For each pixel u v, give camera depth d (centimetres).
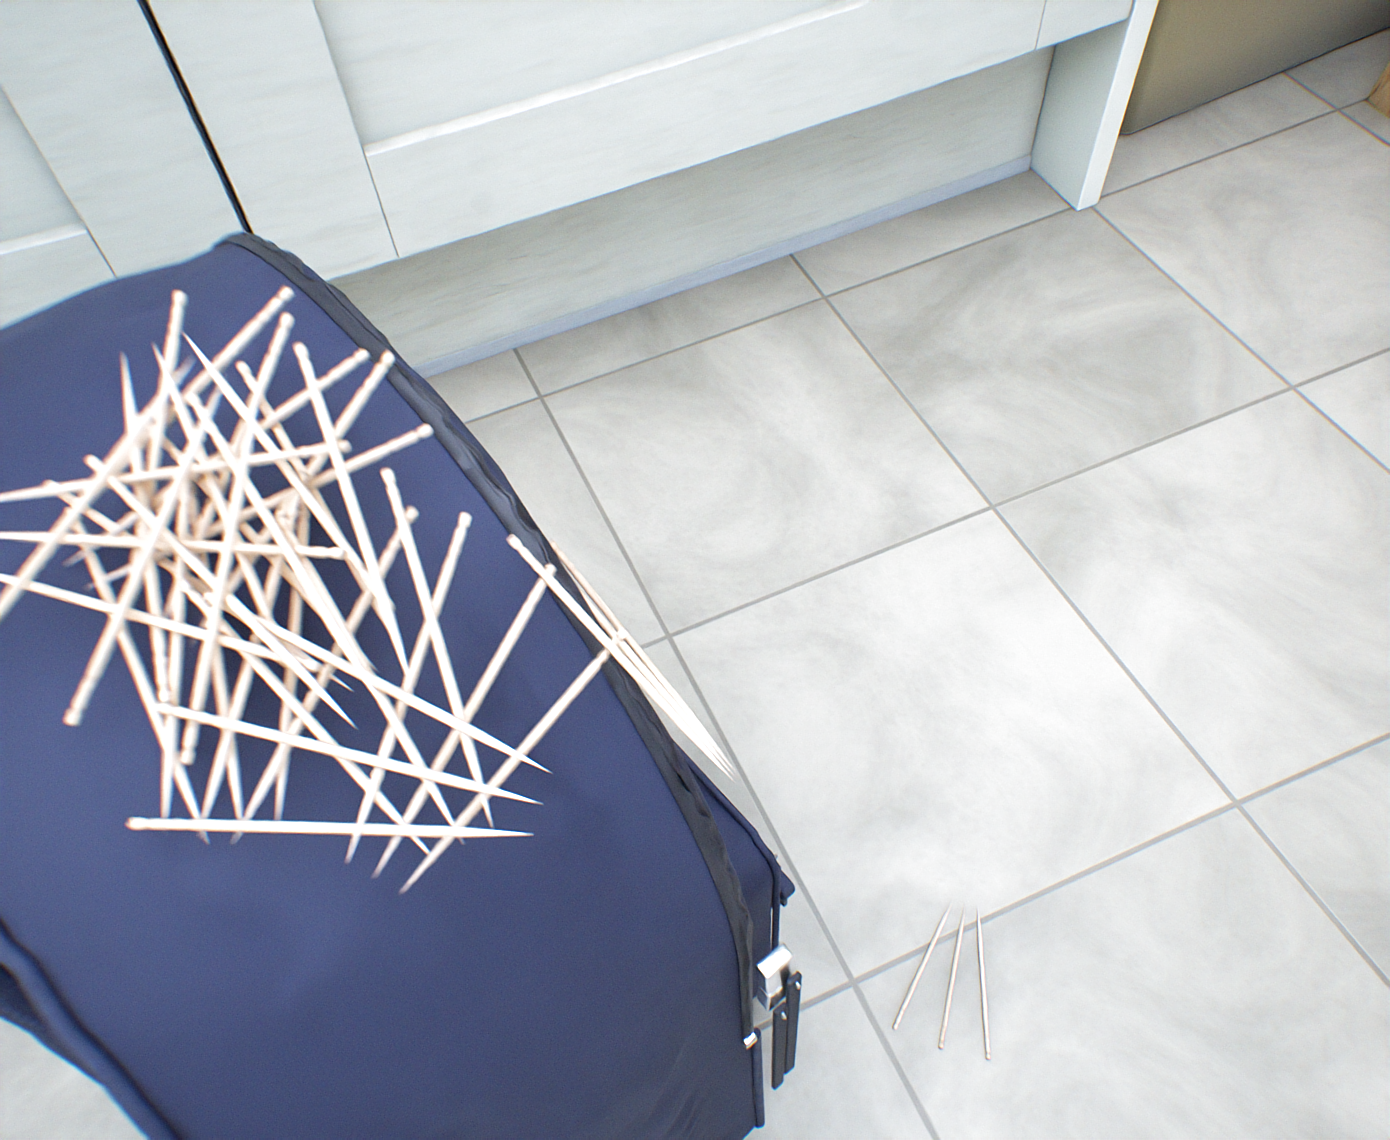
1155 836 62.2
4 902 22.4
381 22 60.2
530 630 26.0
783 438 80.1
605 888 27.2
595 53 66.1
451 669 22.8
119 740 23.3
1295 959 58.3
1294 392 79.8
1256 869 60.9
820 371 83.7
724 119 71.9
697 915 29.6
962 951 59.2
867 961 59.1
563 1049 28.1
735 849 45.5
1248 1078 55.3
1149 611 70.3
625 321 87.9
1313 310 84.1
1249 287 85.9
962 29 74.5
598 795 26.7
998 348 83.9
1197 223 90.3
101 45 55.3
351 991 24.3
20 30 53.7
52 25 54.0
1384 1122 54.1
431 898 24.7
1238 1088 55.1
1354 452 76.5
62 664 23.6
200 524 23.6
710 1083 40.2
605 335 87.1
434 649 25.0
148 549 21.9
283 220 65.1
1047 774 64.5
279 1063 24.2
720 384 83.5
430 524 25.9
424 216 68.4
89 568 24.4
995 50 76.8
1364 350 81.6
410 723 24.6
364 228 67.4
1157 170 94.3
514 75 65.1
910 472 77.7
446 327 83.2
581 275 84.7
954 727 66.5
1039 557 73.0
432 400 26.9
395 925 24.5
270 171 62.7
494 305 83.5
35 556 22.0
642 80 67.7
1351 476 75.3
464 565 25.8
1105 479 76.4
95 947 22.7
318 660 24.4
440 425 26.7
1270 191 91.9
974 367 83.0
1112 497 75.5
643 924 28.5
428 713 22.5
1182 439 78.0
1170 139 96.4
